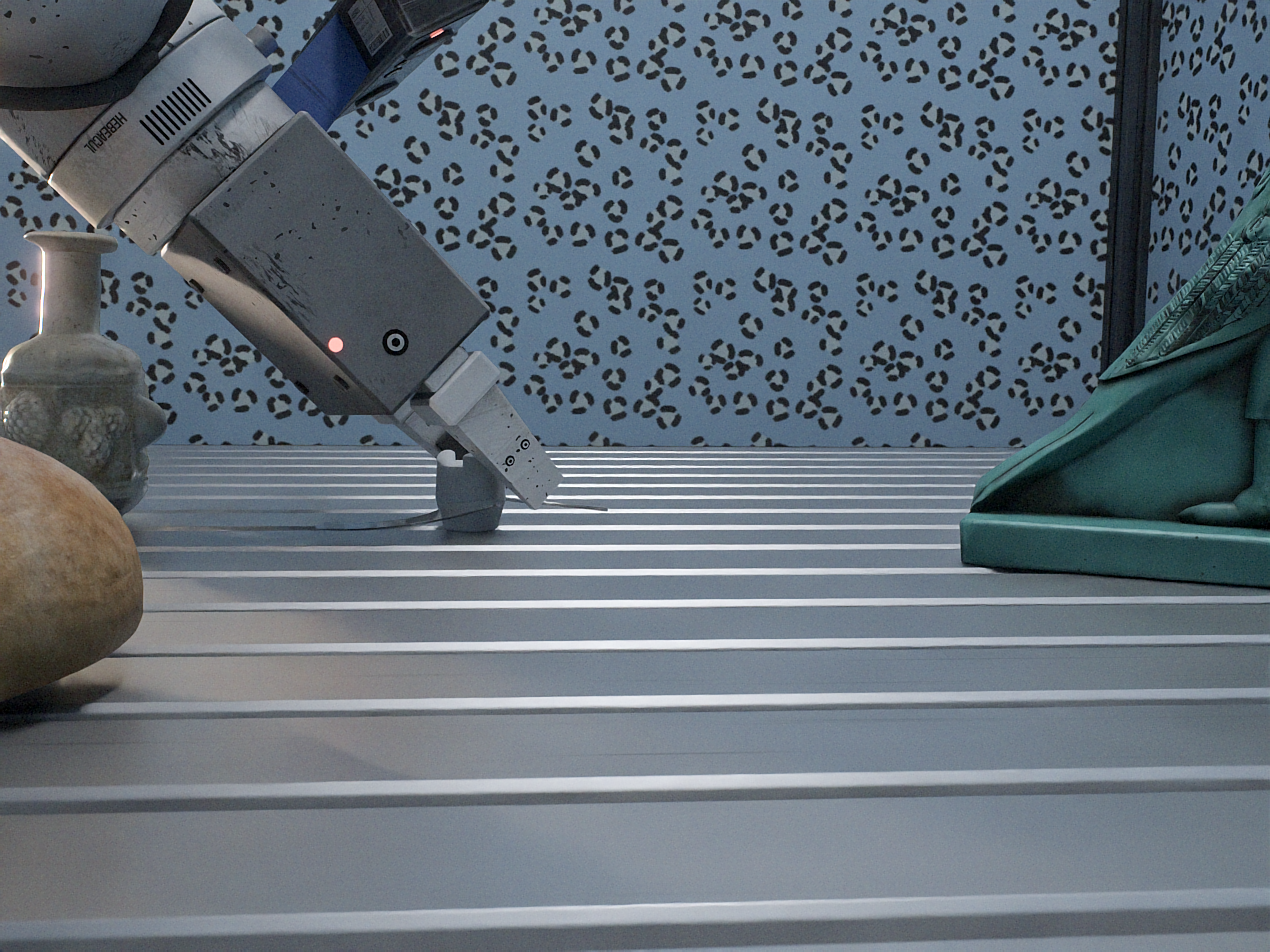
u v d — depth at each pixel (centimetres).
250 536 42.7
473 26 77.3
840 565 38.2
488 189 78.5
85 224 76.8
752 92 79.1
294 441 79.3
